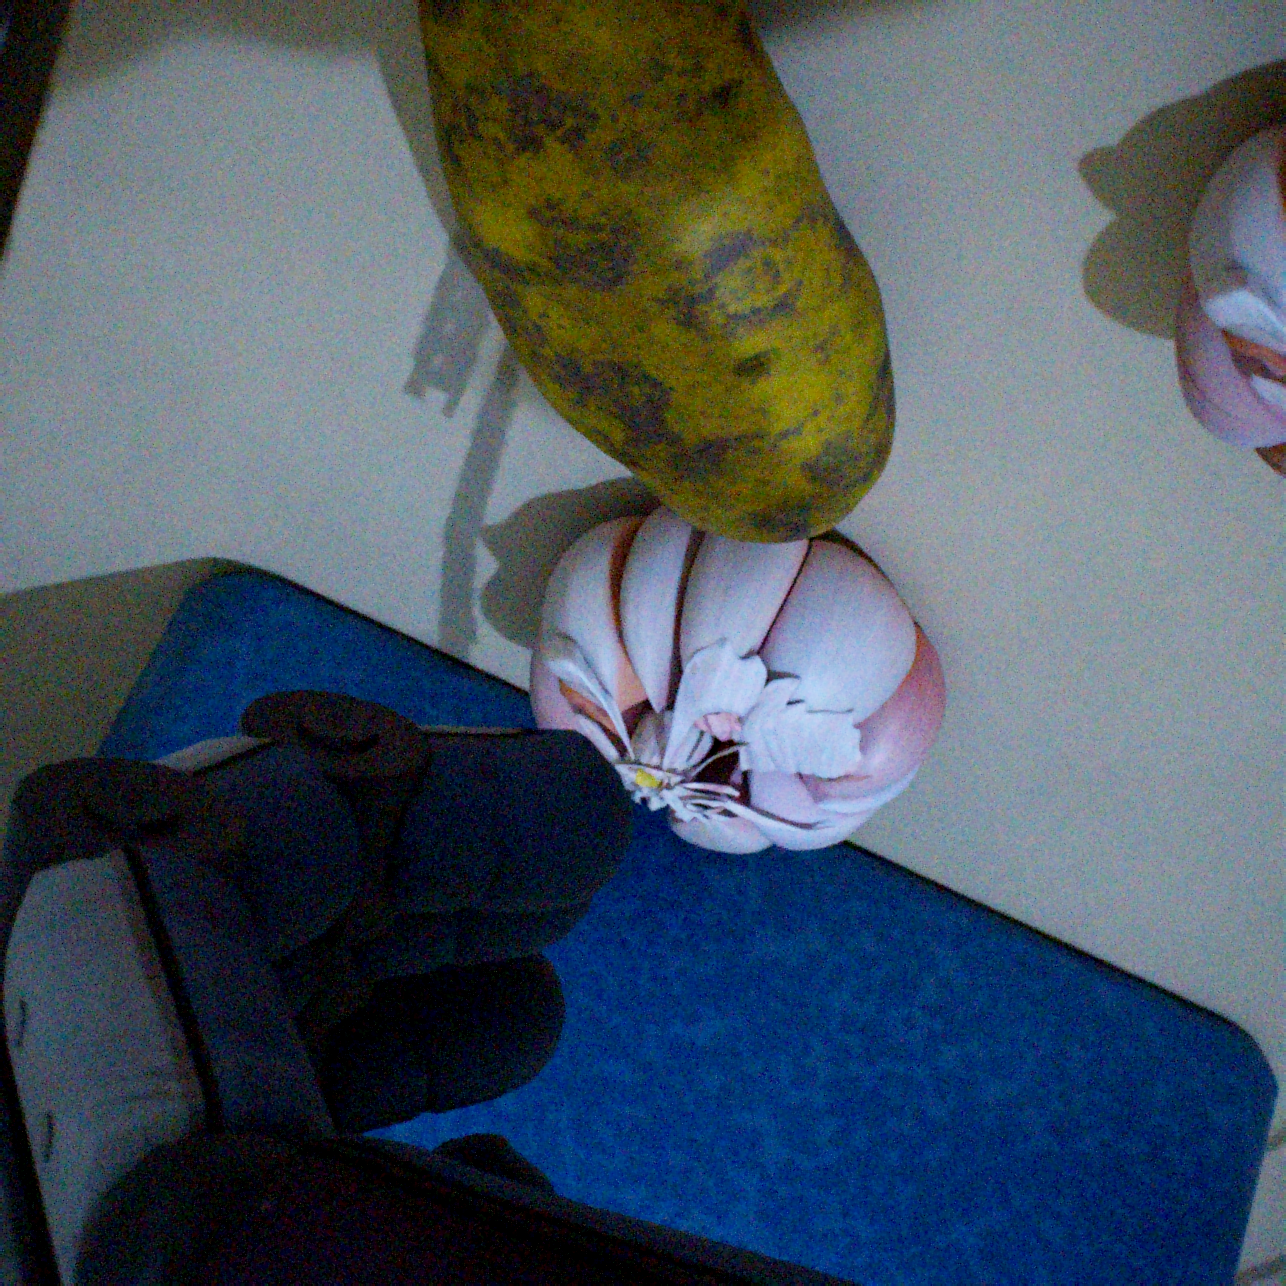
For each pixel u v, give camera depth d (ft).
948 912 1.521
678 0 1.049
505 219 1.104
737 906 1.487
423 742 0.536
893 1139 1.443
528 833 0.537
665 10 1.047
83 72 1.288
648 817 1.499
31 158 1.344
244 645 1.485
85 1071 0.420
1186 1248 1.458
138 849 0.471
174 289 1.379
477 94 1.076
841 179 1.190
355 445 1.423
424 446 1.406
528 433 1.374
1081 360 1.223
